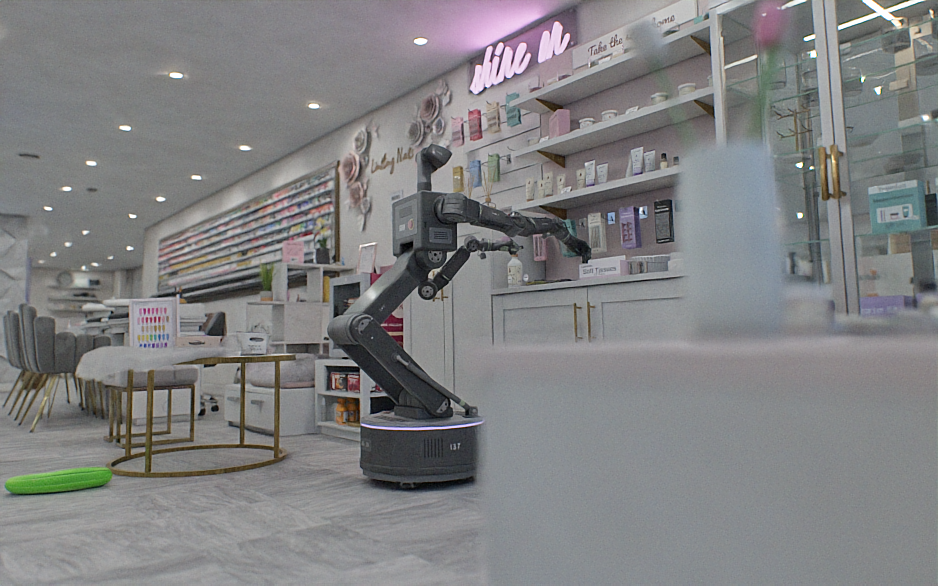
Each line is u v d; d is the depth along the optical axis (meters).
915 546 0.307
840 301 2.102
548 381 0.488
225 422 4.853
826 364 0.341
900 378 0.315
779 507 0.356
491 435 0.536
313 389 4.223
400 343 4.076
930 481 0.304
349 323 2.520
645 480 0.421
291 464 3.115
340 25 3.740
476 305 3.451
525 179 3.494
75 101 4.820
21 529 2.079
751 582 0.365
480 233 3.455
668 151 3.029
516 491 0.508
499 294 3.311
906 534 0.310
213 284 7.434
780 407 0.358
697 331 0.563
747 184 0.548
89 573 1.663
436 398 2.636
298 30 3.790
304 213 5.897
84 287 15.196
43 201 8.082
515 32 3.864
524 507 0.501
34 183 7.193
